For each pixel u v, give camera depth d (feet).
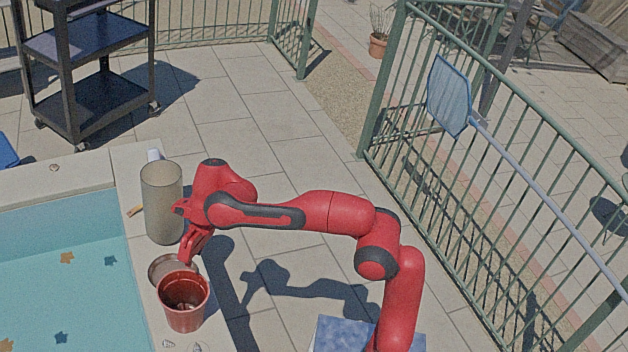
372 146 10.745
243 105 10.970
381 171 9.734
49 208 6.064
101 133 9.512
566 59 18.638
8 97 9.957
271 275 7.862
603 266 5.204
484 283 8.598
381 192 9.721
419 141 11.257
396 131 11.354
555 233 9.987
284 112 11.033
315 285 7.889
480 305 8.235
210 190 4.104
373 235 3.989
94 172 6.302
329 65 13.068
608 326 8.449
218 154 9.628
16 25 7.277
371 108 9.377
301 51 11.576
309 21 10.771
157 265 5.456
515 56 16.958
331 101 11.739
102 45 7.820
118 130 9.658
